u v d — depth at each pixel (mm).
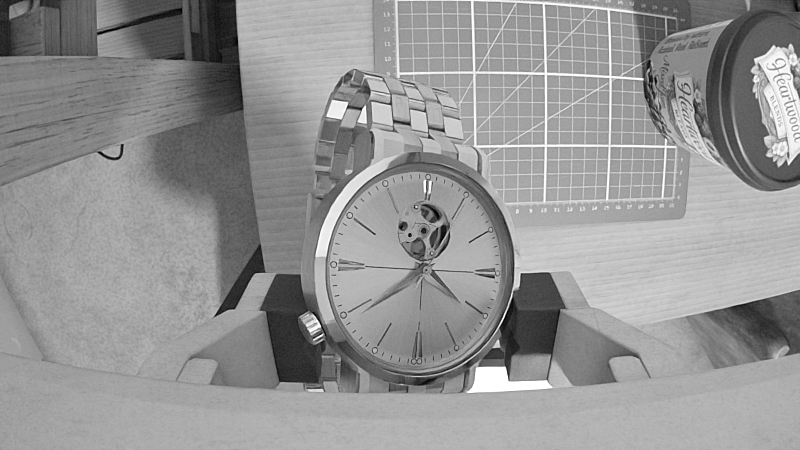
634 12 323
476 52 325
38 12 180
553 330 95
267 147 336
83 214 1171
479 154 96
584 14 322
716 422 51
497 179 350
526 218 360
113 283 1230
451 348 93
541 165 350
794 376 55
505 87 333
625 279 384
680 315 399
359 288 86
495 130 341
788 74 230
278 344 96
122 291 1238
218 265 1238
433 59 325
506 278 98
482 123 339
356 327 85
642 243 376
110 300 1243
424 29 319
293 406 58
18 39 182
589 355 87
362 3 314
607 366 76
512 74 331
